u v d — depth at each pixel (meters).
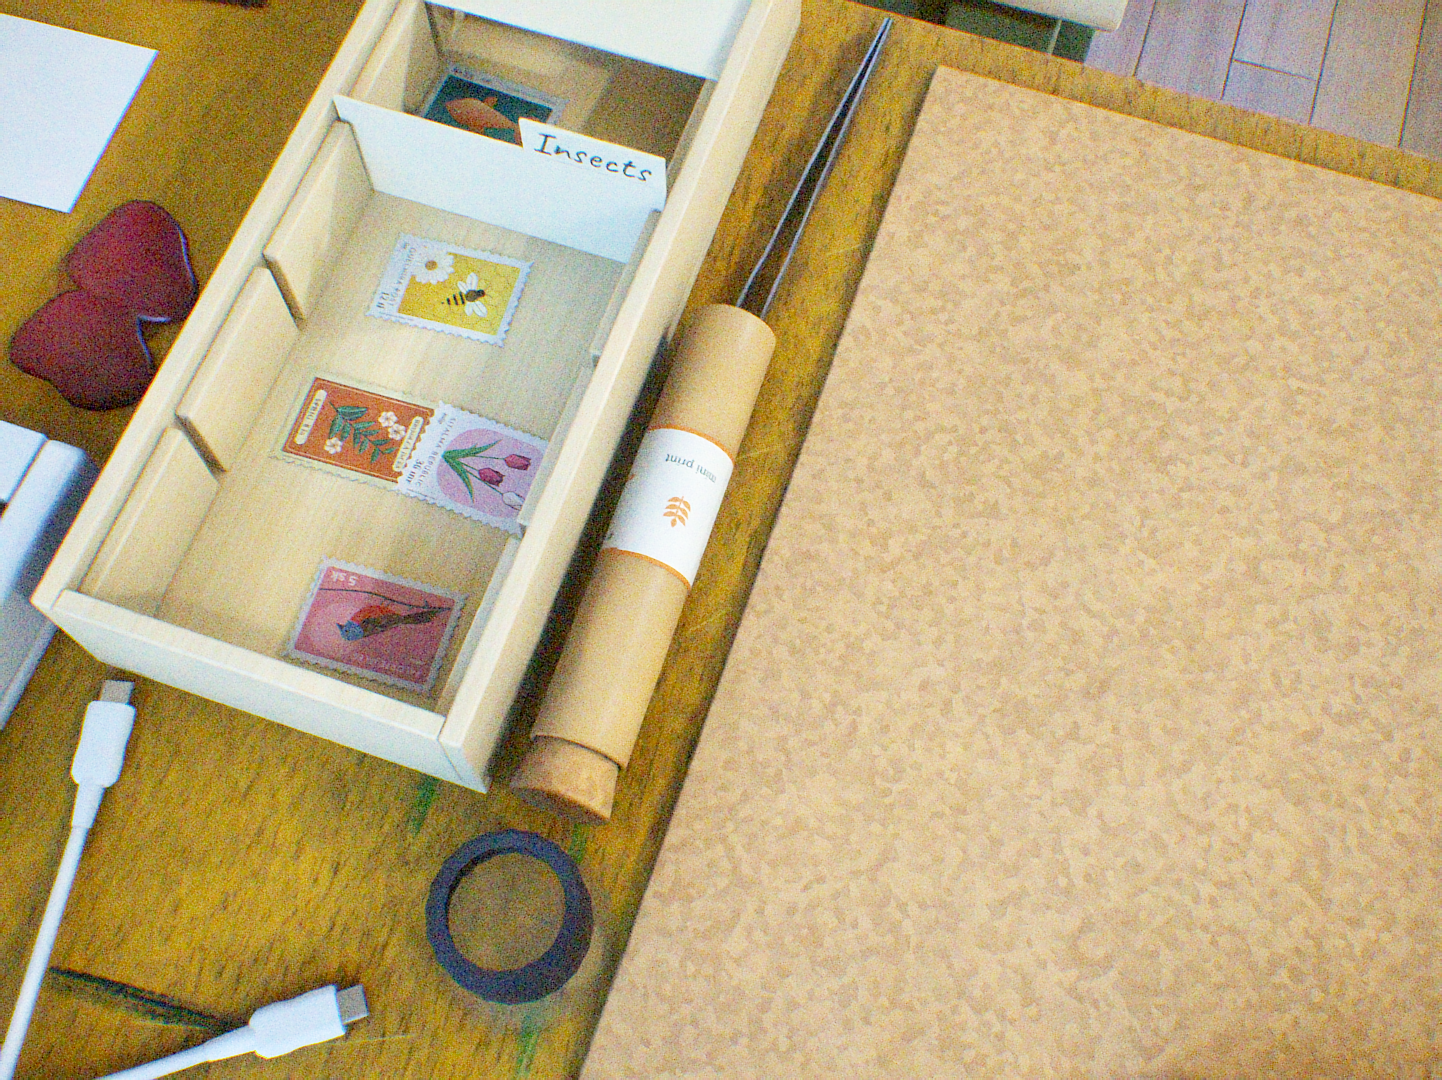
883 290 0.449
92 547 0.372
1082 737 0.394
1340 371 0.439
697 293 0.453
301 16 0.494
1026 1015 0.366
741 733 0.394
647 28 0.441
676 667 0.405
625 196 0.418
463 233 0.453
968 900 0.377
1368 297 0.450
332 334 0.439
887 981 0.369
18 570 0.379
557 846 0.344
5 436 0.393
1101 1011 0.367
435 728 0.351
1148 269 0.453
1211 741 0.394
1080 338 0.443
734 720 0.395
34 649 0.398
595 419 0.384
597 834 0.387
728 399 0.412
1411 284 0.452
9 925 0.376
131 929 0.376
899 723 0.395
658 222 0.409
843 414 0.432
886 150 0.474
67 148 0.470
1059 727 0.395
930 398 0.434
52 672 0.403
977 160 0.468
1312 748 0.394
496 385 0.432
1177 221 0.460
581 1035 0.367
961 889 0.378
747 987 0.368
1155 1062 0.362
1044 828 0.385
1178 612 0.409
